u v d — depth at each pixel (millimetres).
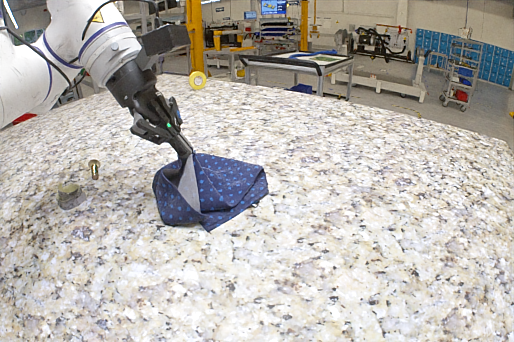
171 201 310
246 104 812
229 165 442
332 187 391
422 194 348
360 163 456
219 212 338
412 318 162
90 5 240
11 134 614
